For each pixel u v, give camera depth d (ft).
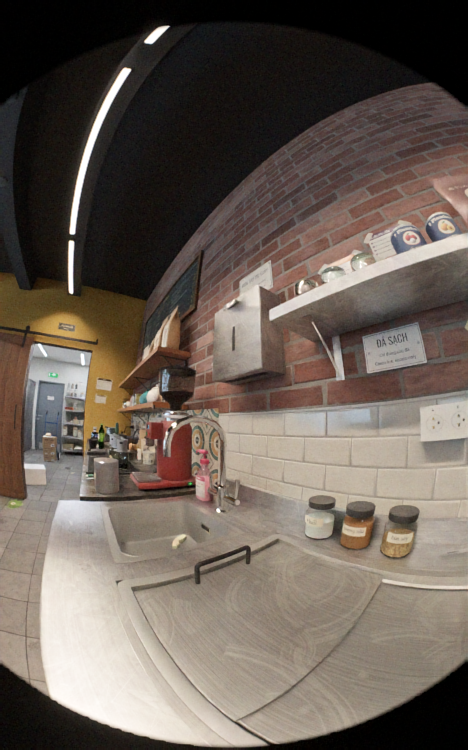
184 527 2.144
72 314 7.337
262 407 2.476
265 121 1.961
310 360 2.023
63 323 7.049
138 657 0.235
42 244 4.504
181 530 2.131
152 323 7.480
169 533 2.041
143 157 2.742
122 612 0.476
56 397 15.837
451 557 0.472
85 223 3.909
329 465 1.685
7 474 4.505
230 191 4.141
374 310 1.280
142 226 5.152
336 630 0.391
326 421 1.790
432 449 0.994
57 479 8.298
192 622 0.529
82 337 7.609
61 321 6.996
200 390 3.722
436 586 0.364
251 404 2.633
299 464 1.937
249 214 3.258
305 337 1.895
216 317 2.845
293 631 0.451
